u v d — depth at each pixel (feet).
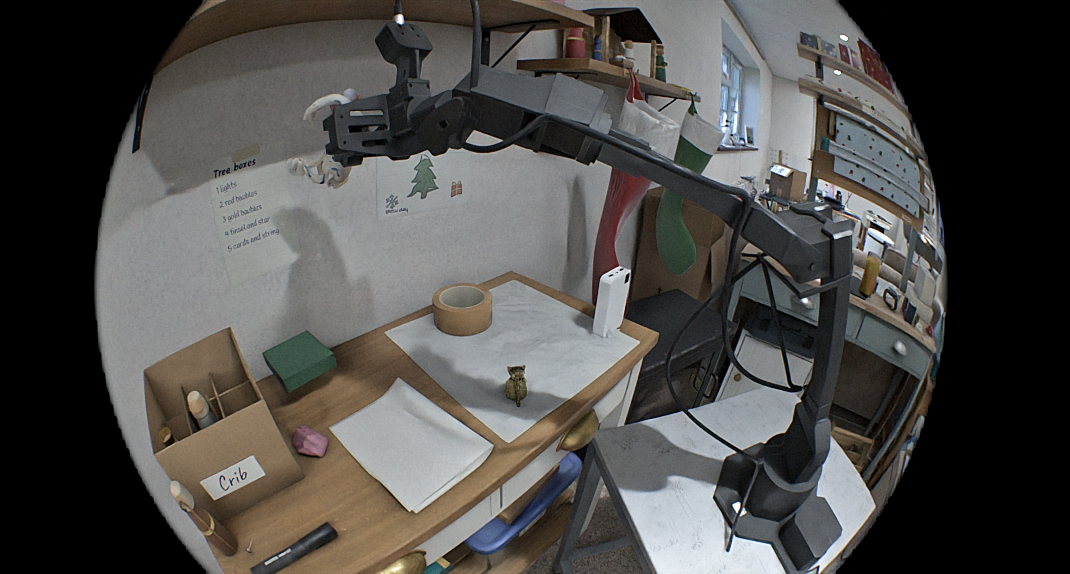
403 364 1.887
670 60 4.041
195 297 1.315
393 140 1.121
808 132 11.889
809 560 0.838
